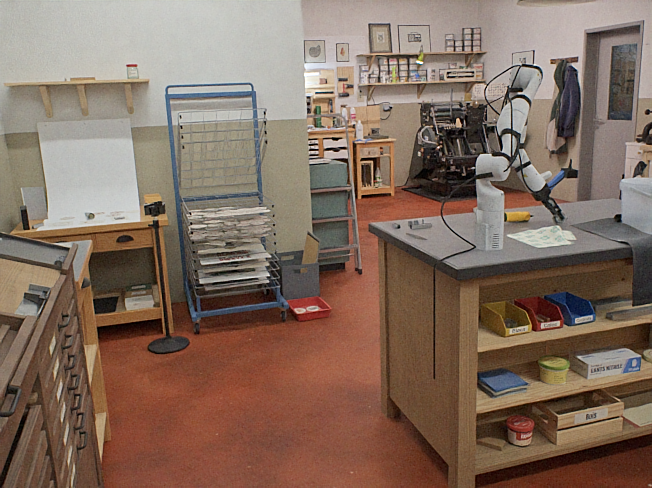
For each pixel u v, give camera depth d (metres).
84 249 2.397
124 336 3.920
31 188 3.843
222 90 4.313
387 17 9.077
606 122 7.362
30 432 1.136
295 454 2.552
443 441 2.272
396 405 2.804
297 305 4.320
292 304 4.307
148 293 4.044
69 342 1.603
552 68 7.930
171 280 4.495
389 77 9.166
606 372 2.322
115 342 3.827
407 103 9.457
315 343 3.688
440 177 8.661
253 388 3.147
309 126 8.785
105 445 2.676
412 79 9.088
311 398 3.019
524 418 2.350
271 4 4.286
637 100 6.629
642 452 2.470
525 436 2.289
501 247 2.151
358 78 9.125
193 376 3.312
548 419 2.335
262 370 3.351
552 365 2.265
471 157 8.152
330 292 4.630
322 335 3.806
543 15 7.990
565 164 7.884
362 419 2.806
